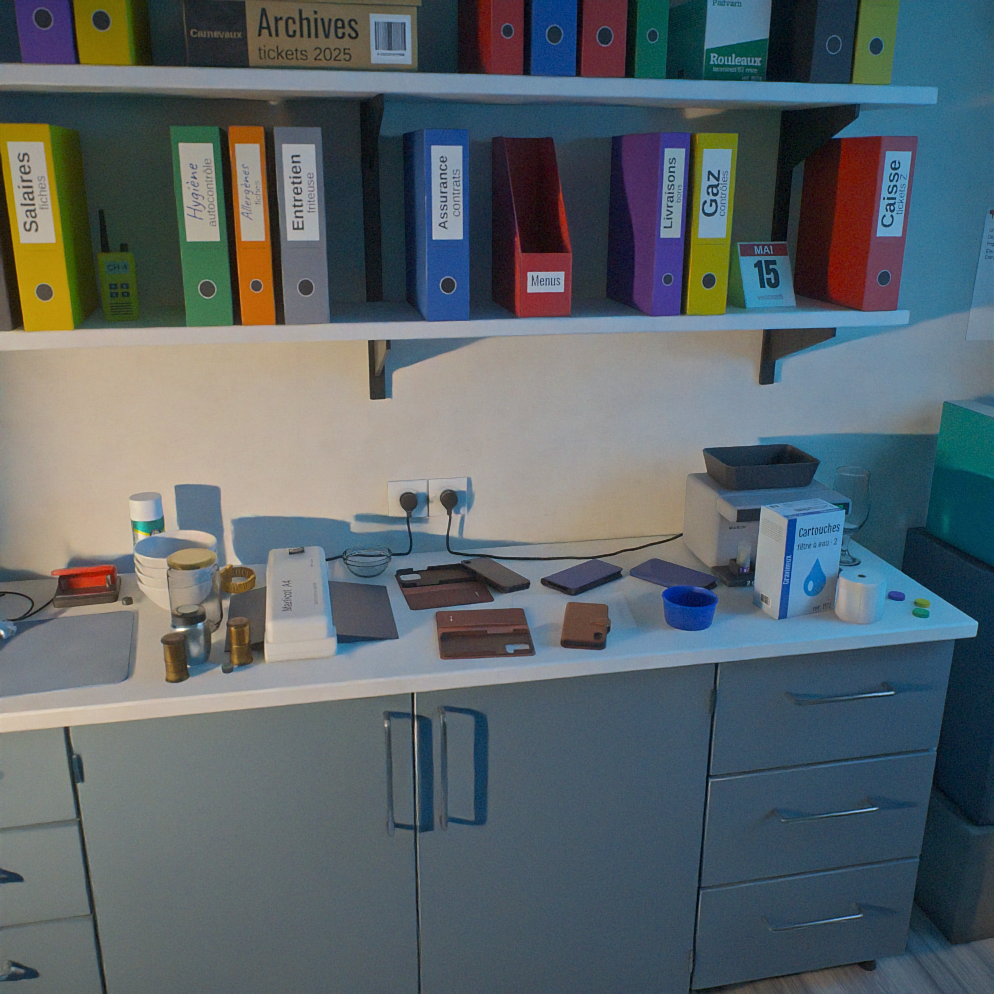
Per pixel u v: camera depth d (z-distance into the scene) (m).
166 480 2.024
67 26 1.491
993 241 2.246
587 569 2.038
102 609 1.881
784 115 2.049
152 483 2.020
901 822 2.016
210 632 1.679
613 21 1.642
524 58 1.685
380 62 1.612
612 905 1.923
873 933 2.093
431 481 2.132
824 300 2.027
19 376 1.907
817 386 2.265
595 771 1.821
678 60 1.845
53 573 1.868
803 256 2.100
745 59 1.757
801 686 1.863
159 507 1.931
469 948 1.883
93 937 1.712
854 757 1.943
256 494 2.071
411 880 1.809
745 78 1.767
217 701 1.585
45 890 1.666
